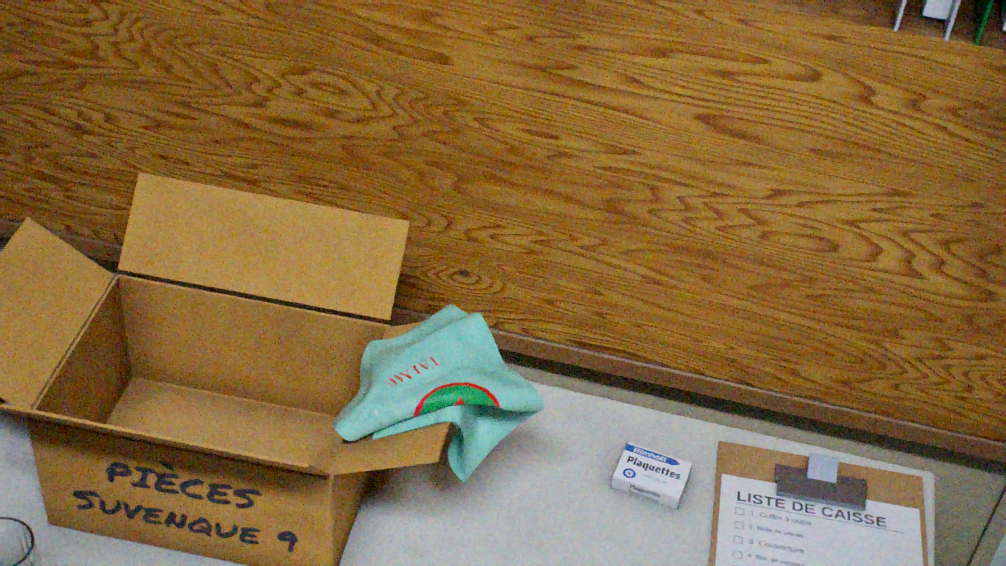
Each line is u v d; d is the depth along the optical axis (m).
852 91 1.379
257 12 1.490
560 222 1.572
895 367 1.588
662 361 1.668
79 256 1.463
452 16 1.435
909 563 1.469
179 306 1.495
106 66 1.586
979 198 1.421
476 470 1.526
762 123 1.427
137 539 1.412
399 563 1.423
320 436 1.538
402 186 1.594
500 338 1.702
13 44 1.599
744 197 1.490
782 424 1.742
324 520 1.334
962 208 1.434
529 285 1.643
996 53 1.317
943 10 1.329
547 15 1.407
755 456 1.569
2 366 1.334
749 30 1.364
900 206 1.450
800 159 1.443
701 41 1.384
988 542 1.779
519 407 1.331
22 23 1.576
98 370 1.476
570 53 1.429
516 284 1.647
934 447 1.705
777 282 1.552
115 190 1.706
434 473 1.518
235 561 1.405
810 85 1.386
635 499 1.512
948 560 1.825
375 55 1.488
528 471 1.530
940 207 1.439
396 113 1.530
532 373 1.790
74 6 1.543
